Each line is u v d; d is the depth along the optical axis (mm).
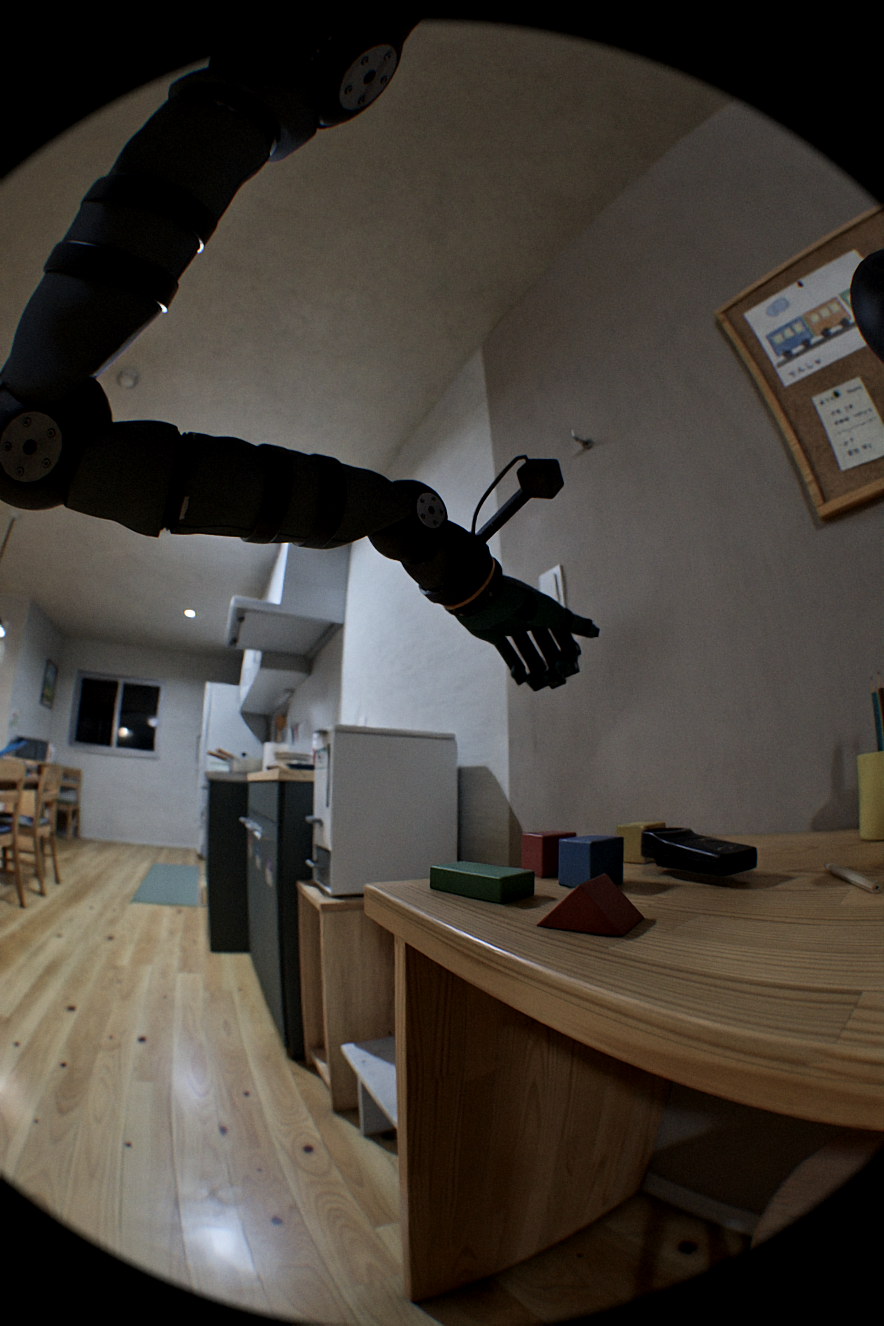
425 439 1712
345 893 934
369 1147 612
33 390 124
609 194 717
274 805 1191
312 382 1532
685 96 309
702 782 587
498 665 1106
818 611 445
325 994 818
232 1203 371
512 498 314
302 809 1156
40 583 2971
